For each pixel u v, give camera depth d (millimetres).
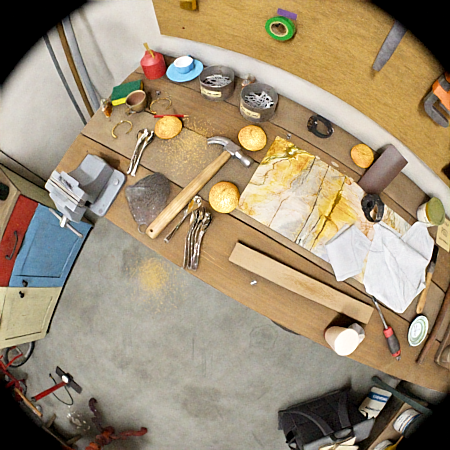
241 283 592
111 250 1467
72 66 738
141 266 1452
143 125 661
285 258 601
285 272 574
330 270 595
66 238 1221
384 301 568
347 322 573
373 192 607
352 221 612
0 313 780
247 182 631
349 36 323
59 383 1181
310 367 1349
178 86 683
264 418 1290
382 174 567
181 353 1370
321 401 1214
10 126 777
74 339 1369
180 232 611
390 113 449
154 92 681
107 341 1374
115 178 620
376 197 554
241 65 634
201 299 1423
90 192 567
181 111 666
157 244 607
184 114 664
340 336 464
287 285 569
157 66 634
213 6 397
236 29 457
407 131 456
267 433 1267
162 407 1303
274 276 572
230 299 1422
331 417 994
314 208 617
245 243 606
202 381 1340
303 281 570
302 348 1371
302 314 579
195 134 653
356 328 535
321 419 943
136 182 632
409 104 380
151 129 658
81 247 1470
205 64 699
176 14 457
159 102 674
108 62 889
